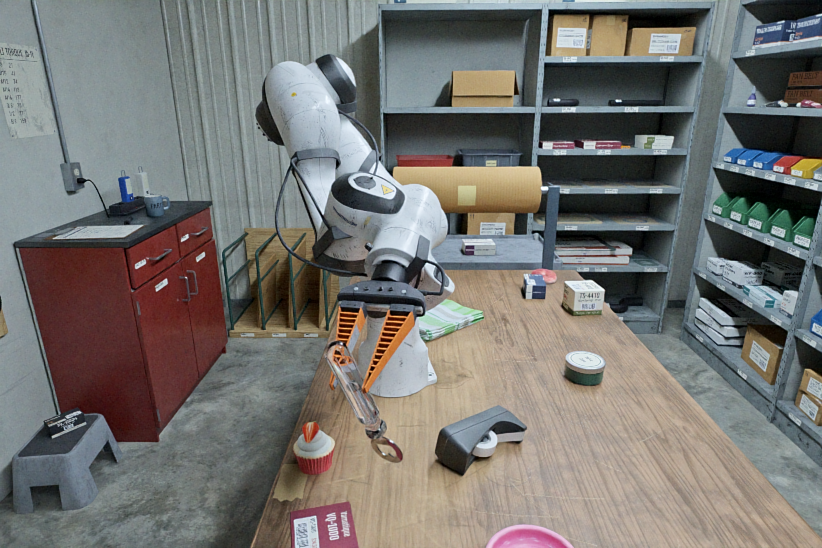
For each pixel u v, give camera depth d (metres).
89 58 2.587
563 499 0.802
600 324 1.424
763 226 2.617
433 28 3.287
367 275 0.757
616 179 3.510
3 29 2.051
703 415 1.013
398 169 1.822
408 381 1.082
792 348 2.384
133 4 2.985
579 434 0.957
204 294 2.857
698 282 3.256
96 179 2.645
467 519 0.764
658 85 3.375
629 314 3.459
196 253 2.753
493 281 1.764
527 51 3.269
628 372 1.174
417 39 3.309
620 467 0.871
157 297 2.342
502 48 3.319
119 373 2.276
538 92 2.983
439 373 1.172
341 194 0.754
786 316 2.482
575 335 1.358
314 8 3.301
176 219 2.499
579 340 1.330
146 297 2.247
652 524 0.754
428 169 1.820
